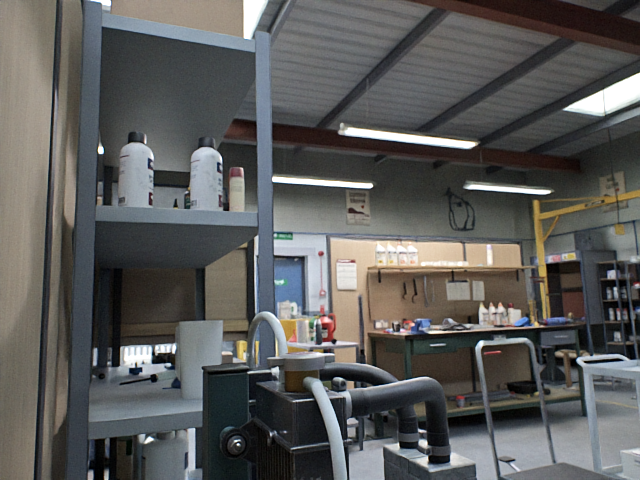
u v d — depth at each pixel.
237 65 1.156
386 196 9.123
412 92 6.451
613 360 8.495
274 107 6.790
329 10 4.625
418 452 0.565
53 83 0.762
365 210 8.903
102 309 1.822
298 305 8.401
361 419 3.956
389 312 4.937
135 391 1.213
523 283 5.630
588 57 5.671
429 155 7.953
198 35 1.057
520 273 5.634
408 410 0.587
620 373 2.402
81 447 0.865
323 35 5.044
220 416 0.466
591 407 2.547
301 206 8.463
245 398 0.477
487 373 5.317
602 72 6.054
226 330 2.003
